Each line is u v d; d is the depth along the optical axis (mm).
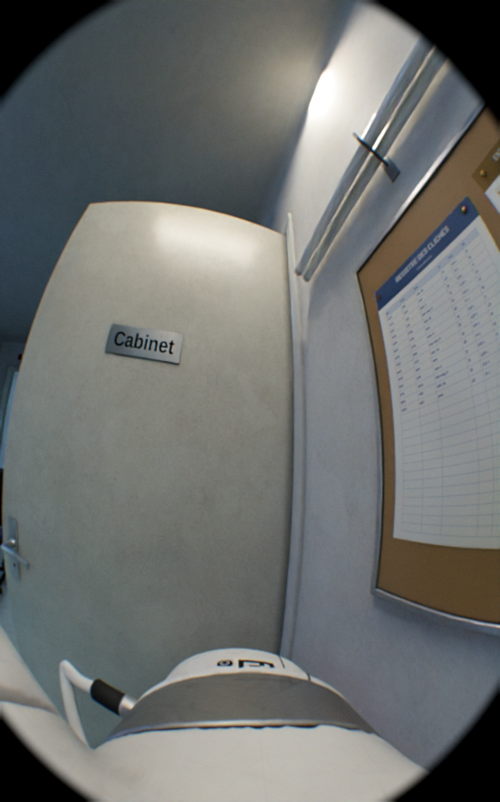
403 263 207
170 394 496
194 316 555
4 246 722
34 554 295
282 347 612
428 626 111
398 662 127
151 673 322
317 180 475
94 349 458
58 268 457
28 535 300
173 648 361
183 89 430
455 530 115
